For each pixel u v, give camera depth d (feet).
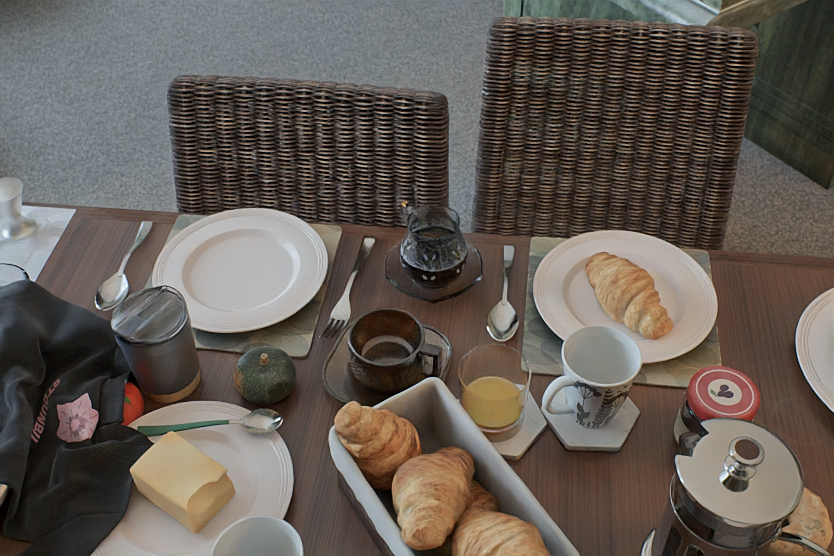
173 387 3.508
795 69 7.969
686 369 3.622
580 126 4.975
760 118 8.468
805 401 3.522
